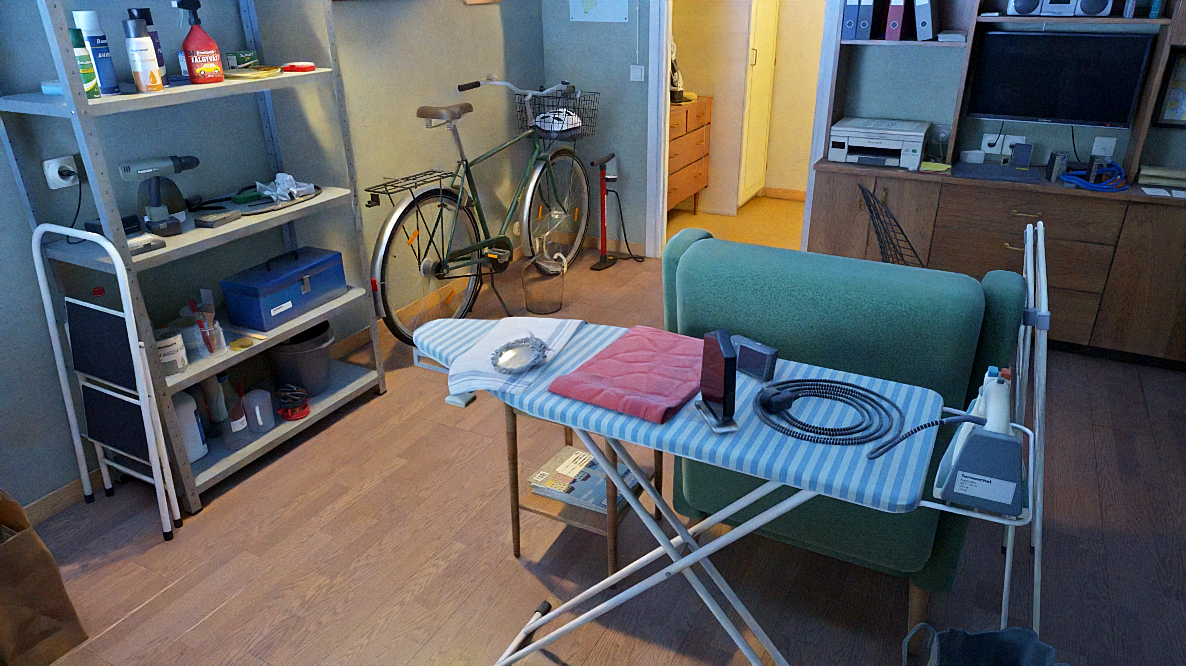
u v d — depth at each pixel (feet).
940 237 11.248
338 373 10.251
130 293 6.975
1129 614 6.642
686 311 5.417
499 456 8.957
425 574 7.199
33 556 6.039
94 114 6.417
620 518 6.952
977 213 10.894
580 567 7.260
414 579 7.141
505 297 13.393
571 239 15.893
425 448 9.129
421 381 10.643
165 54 8.218
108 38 7.678
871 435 3.955
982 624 6.564
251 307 8.553
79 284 7.880
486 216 13.978
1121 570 7.131
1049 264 10.710
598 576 7.149
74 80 6.226
